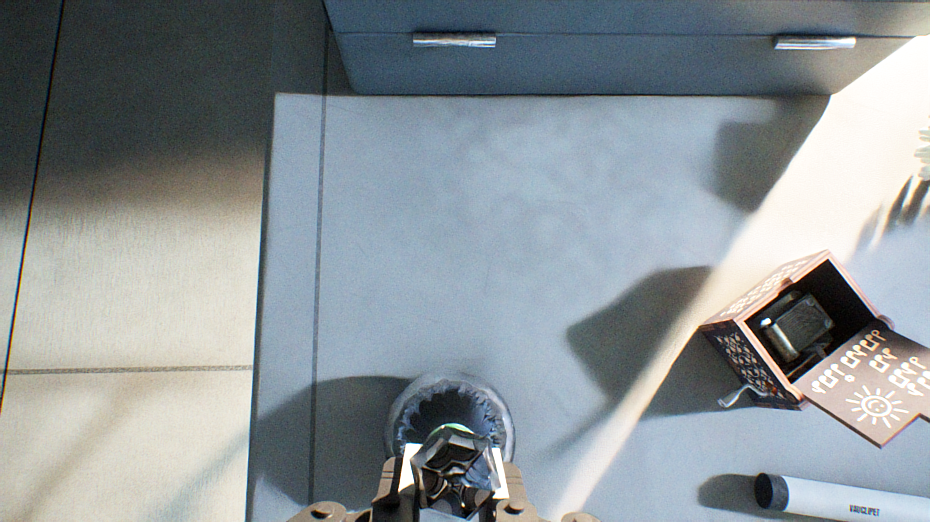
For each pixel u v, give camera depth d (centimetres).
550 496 28.4
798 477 29.1
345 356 29.6
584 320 30.5
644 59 29.6
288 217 31.1
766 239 31.9
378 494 17.6
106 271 103.6
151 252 104.7
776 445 29.4
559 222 31.7
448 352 29.8
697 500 28.7
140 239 105.2
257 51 114.7
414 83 31.6
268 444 28.5
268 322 29.8
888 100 34.3
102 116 110.3
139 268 103.9
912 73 34.8
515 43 28.0
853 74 31.5
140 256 104.4
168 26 115.3
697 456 29.1
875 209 32.6
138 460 96.5
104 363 99.9
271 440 28.5
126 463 96.4
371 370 29.5
